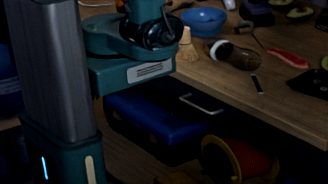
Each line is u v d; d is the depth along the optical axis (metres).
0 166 2.830
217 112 1.912
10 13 1.681
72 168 1.732
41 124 1.788
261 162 2.374
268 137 1.803
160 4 1.558
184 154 2.659
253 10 2.194
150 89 2.905
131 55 1.635
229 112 1.901
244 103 1.813
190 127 2.620
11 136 2.682
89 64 1.701
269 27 2.208
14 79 2.650
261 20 2.203
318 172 1.703
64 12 1.554
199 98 1.992
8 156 3.017
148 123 2.680
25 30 1.648
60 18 1.555
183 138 2.617
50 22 1.554
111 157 2.766
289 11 2.236
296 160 2.619
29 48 1.668
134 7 1.571
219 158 2.403
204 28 2.168
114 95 2.891
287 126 1.706
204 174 2.603
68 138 1.707
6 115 2.746
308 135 1.655
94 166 1.753
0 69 2.615
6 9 1.691
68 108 1.664
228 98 1.861
